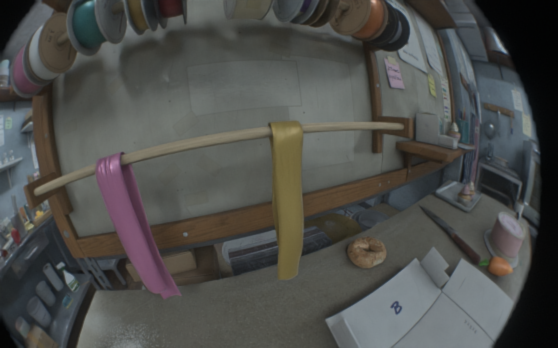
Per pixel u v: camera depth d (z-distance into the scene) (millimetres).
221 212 292
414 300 172
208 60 218
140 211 195
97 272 287
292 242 232
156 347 173
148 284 199
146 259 188
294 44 237
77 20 52
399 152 376
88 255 236
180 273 393
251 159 283
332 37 244
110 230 251
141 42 176
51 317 392
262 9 129
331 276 296
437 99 384
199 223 278
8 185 379
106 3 64
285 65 247
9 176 392
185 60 209
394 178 377
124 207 164
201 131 250
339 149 320
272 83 252
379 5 112
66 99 159
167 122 232
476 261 142
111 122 205
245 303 268
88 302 939
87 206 226
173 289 238
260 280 317
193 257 404
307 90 269
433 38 298
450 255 218
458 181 523
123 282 1206
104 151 214
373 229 399
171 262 378
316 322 213
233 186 289
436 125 284
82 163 205
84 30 69
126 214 166
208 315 246
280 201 211
